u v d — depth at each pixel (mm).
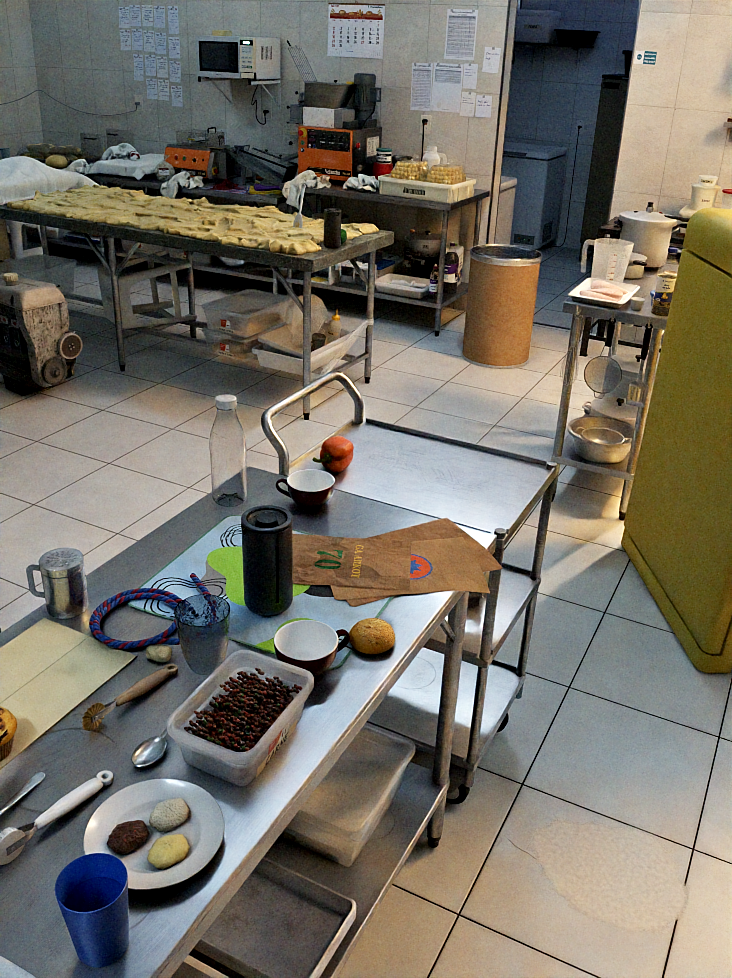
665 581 3014
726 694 2678
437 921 1952
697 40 4963
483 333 5174
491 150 5766
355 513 1819
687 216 4989
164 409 4503
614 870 2089
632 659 2818
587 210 7519
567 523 3598
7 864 1026
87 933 880
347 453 2052
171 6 6421
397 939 1909
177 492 3712
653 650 2864
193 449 4093
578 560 3346
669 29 5006
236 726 1188
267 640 1429
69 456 3980
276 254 4054
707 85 5032
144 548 1667
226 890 1026
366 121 5824
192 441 4171
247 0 6130
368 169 5977
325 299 6442
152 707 1279
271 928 1654
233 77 6013
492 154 5774
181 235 4319
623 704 2624
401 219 6257
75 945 905
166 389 4750
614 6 7377
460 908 1984
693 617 2792
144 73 6758
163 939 950
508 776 2352
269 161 6118
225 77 6042
